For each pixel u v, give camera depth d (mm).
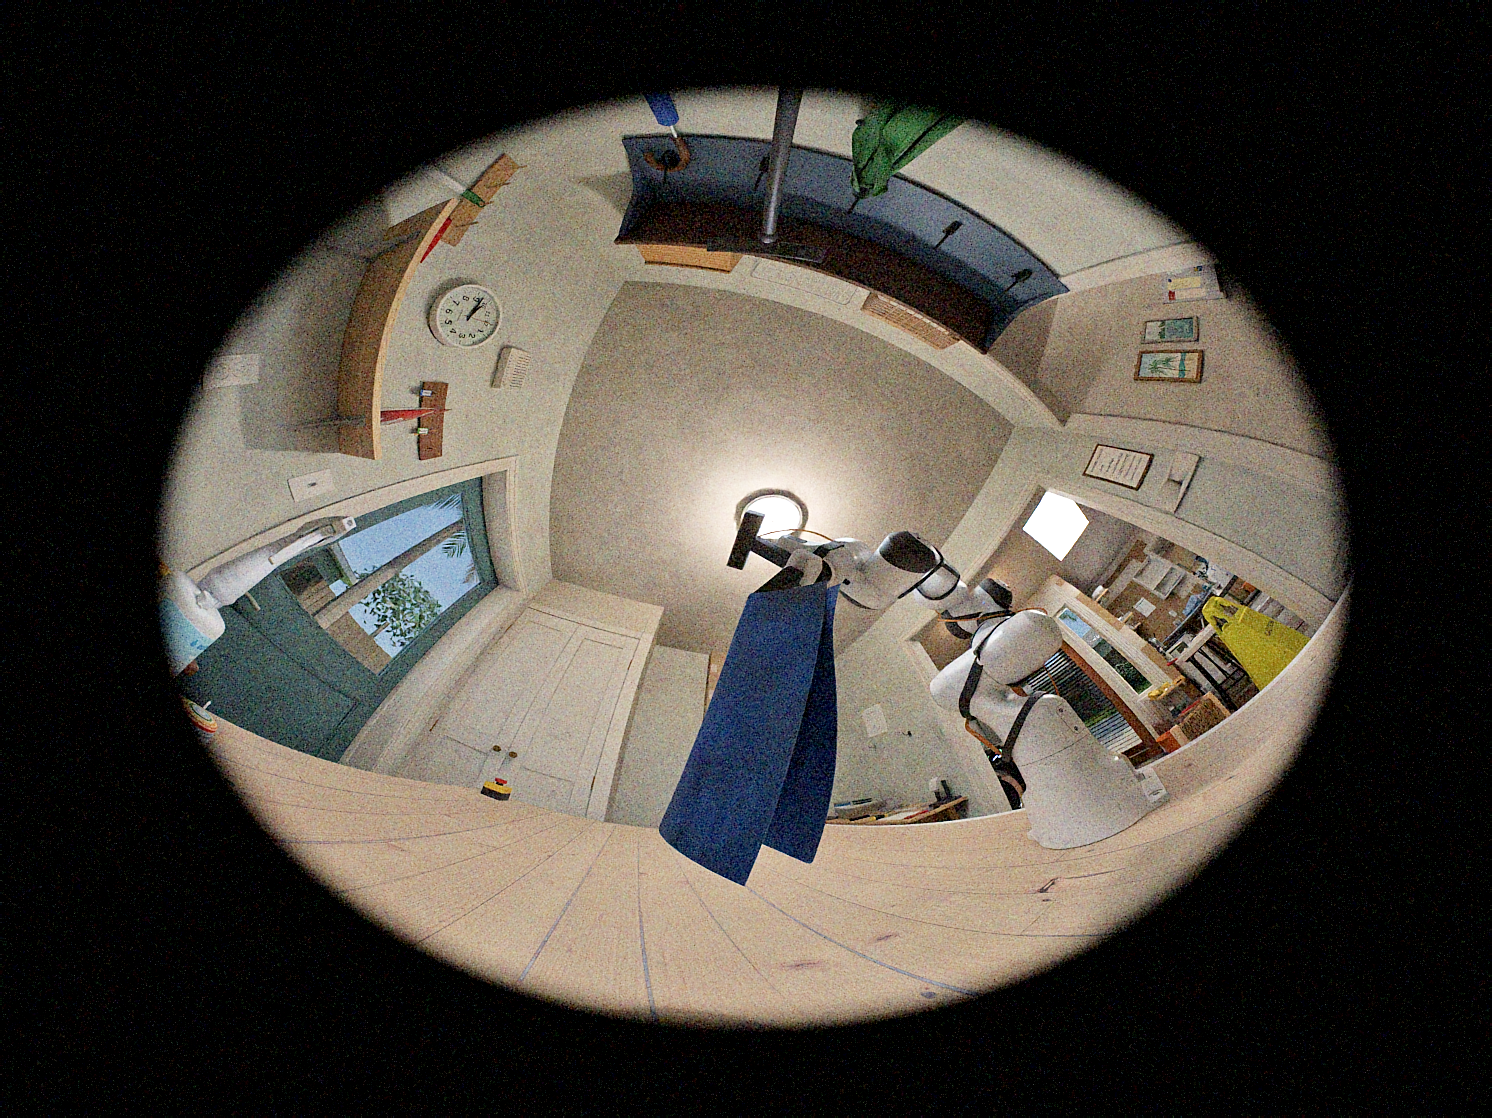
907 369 933
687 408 1089
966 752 753
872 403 1076
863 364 940
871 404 1080
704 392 1043
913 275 271
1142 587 1331
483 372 419
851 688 1922
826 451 1247
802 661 160
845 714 1803
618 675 1192
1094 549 1706
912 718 1220
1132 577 1445
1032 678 1629
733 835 57
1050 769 98
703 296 685
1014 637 251
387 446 255
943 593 480
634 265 431
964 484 1335
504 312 289
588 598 1650
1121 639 914
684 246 236
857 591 430
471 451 590
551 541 1494
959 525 1502
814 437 1202
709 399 1067
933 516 1476
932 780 720
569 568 1629
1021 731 165
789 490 1377
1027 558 1723
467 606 932
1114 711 659
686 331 819
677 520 1459
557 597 1534
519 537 1141
